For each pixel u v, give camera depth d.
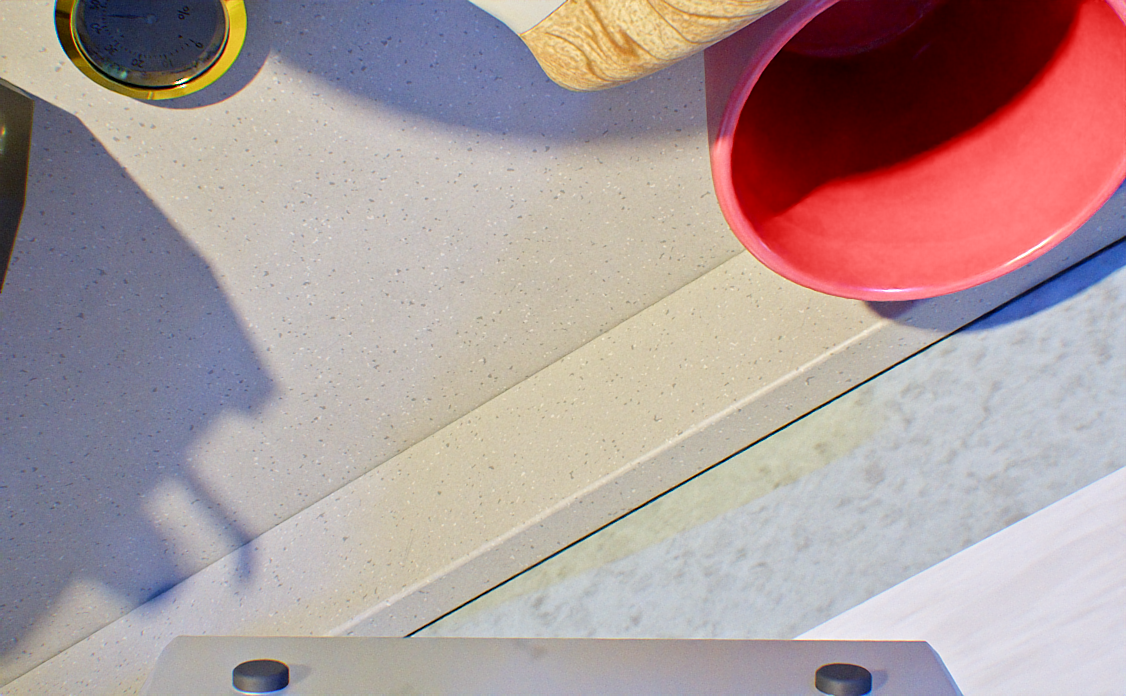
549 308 0.620
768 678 0.214
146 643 0.668
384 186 0.579
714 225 0.608
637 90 0.570
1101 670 0.480
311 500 0.662
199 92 0.548
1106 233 0.552
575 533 0.602
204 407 0.627
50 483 0.639
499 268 0.606
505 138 0.574
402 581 0.613
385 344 0.620
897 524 0.543
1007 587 0.510
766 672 0.216
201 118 0.554
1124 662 0.478
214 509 0.658
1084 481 0.516
